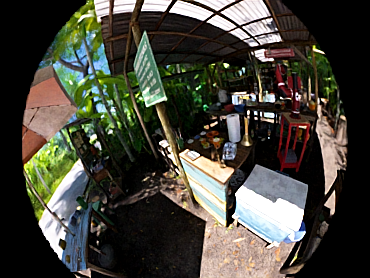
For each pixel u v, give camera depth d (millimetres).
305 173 939
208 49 1917
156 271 697
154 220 1394
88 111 2296
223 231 990
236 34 1167
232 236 891
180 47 1605
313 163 928
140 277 607
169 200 1683
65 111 795
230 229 977
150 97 862
